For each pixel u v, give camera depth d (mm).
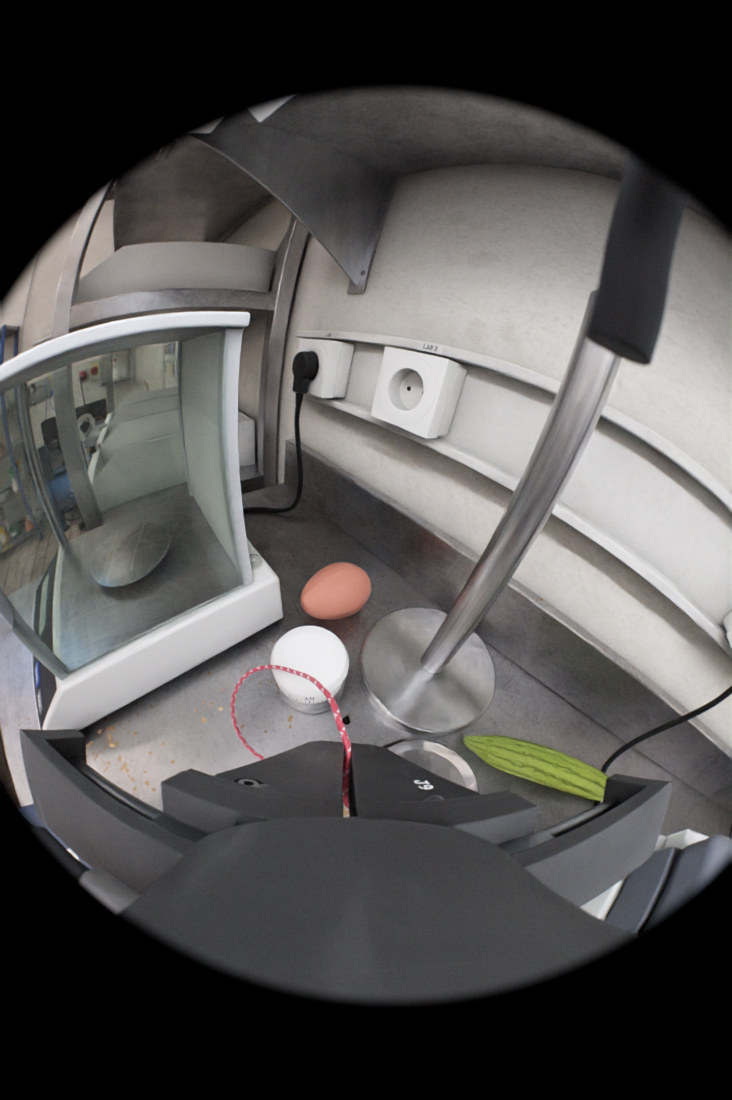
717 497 102
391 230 183
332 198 129
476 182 97
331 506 414
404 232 178
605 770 170
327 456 406
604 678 213
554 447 114
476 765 189
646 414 138
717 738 109
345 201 139
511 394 198
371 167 104
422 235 171
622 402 148
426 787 58
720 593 118
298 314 331
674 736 153
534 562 253
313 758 74
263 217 270
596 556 207
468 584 185
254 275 276
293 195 105
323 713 205
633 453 150
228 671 208
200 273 209
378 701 213
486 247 147
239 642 235
